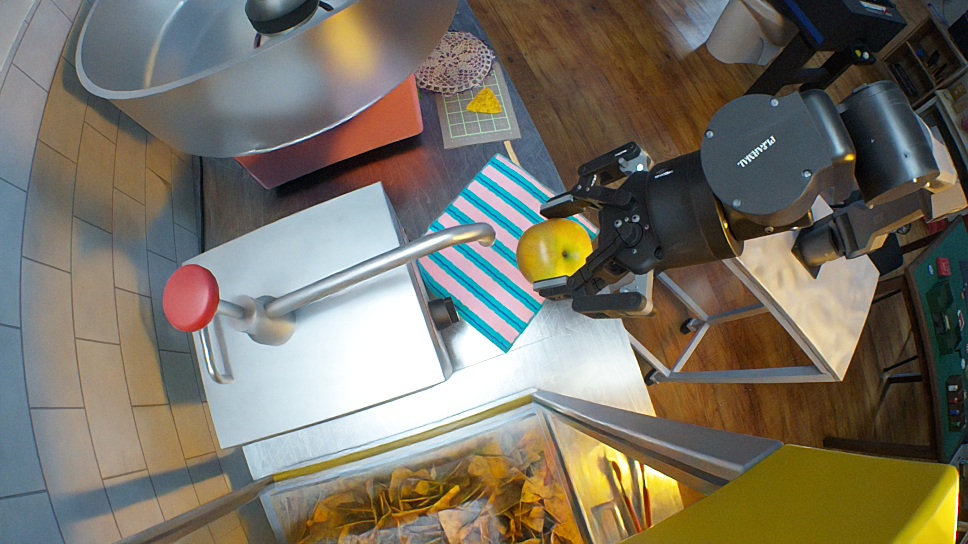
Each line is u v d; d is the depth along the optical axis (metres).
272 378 0.368
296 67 0.294
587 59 1.790
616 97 1.742
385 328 0.379
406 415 0.570
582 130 1.698
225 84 0.274
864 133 0.138
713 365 1.487
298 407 0.363
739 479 0.085
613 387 0.579
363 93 0.377
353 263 0.392
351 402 0.365
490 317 0.598
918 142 0.114
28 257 0.240
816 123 0.125
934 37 1.378
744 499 0.074
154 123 0.312
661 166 0.242
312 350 0.374
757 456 0.091
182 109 0.288
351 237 0.398
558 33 1.825
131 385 0.361
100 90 0.255
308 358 0.373
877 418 1.410
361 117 0.540
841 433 1.405
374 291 0.387
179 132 0.329
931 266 0.814
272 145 0.383
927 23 1.278
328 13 0.261
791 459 0.078
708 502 0.082
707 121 1.730
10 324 0.203
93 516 0.227
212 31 0.498
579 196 0.322
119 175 0.423
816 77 1.522
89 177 0.356
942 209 0.203
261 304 0.328
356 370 0.371
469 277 0.610
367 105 0.400
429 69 0.687
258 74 0.279
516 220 0.630
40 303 0.248
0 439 0.156
